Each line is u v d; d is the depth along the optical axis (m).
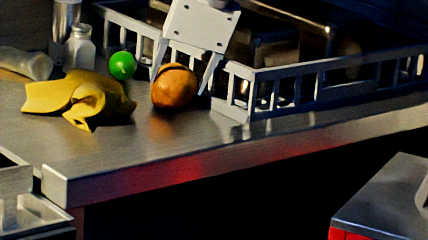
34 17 2.343
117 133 1.863
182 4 1.886
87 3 2.420
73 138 1.822
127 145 1.816
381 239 1.737
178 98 1.969
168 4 2.197
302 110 2.032
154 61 2.135
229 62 1.968
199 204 2.867
